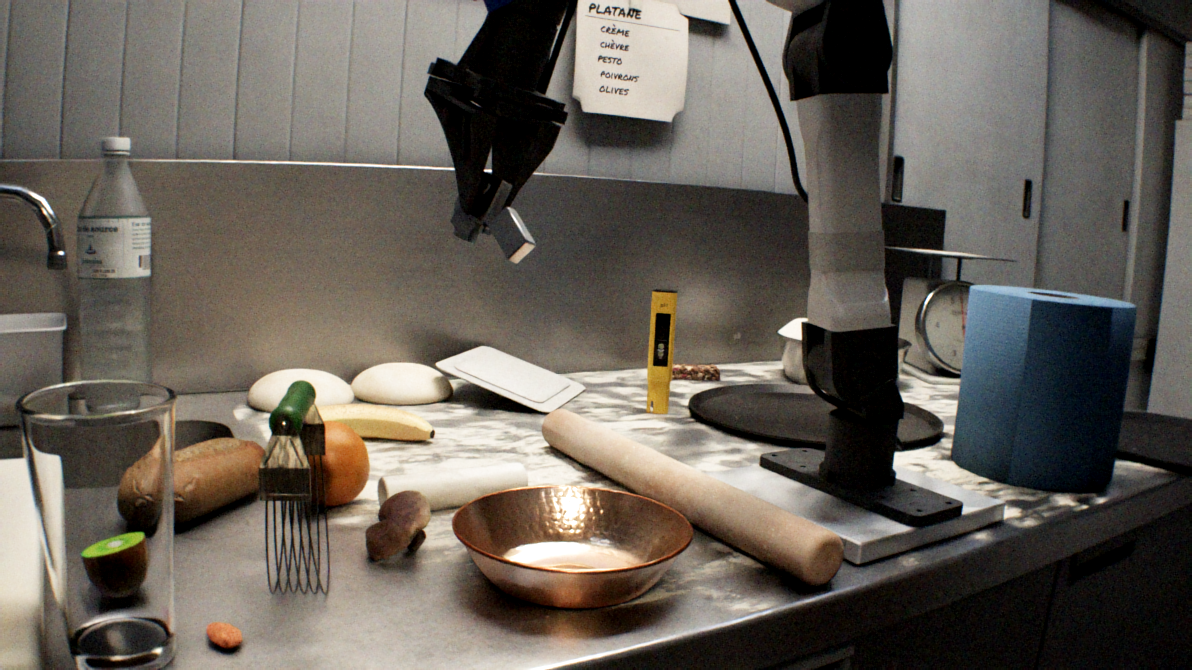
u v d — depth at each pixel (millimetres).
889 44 667
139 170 983
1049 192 2042
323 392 1016
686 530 606
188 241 1031
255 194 1066
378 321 1182
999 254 1925
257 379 1107
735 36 1461
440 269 1216
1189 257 2276
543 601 548
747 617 557
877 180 708
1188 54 2230
